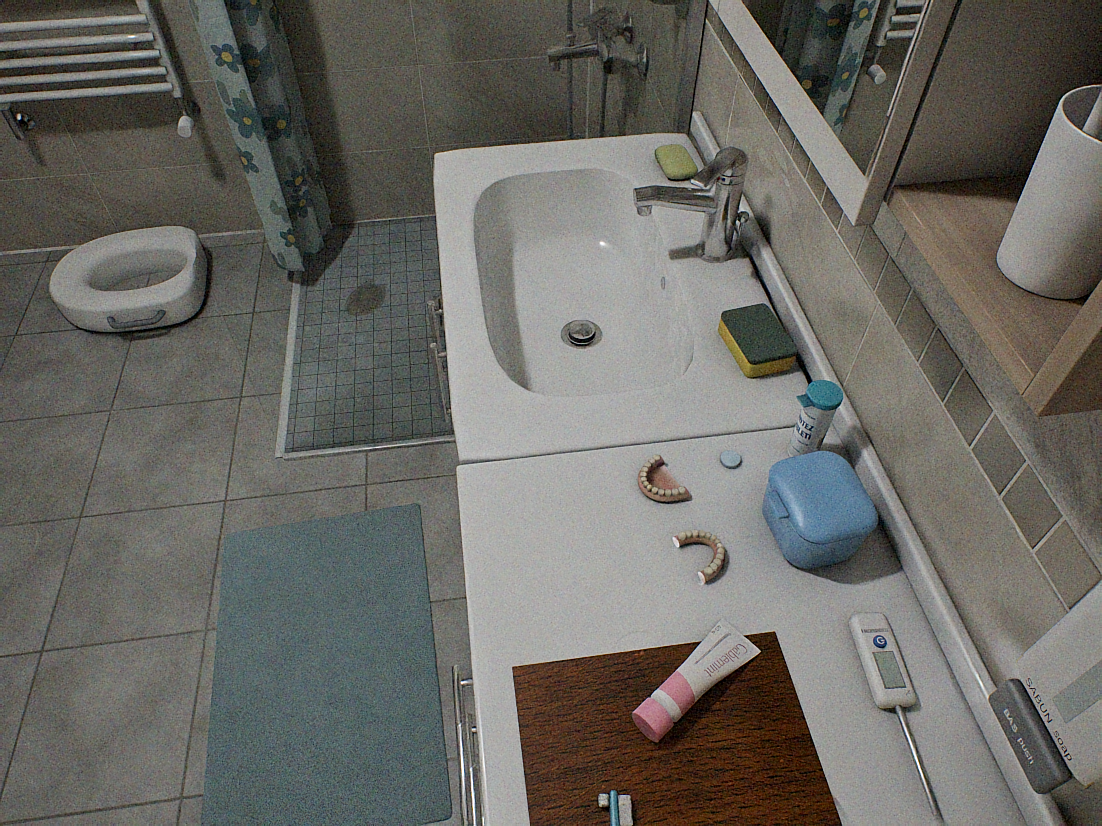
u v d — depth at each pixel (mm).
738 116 1178
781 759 691
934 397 752
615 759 692
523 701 725
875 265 834
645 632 770
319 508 1880
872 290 847
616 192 1306
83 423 2055
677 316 1122
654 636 767
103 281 2366
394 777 1484
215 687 1597
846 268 897
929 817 662
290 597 1725
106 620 1698
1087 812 609
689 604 788
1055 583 616
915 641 762
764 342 981
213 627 1686
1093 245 438
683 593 796
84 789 1478
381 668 1620
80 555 1802
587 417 947
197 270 2302
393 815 1441
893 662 730
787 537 795
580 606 788
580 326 1227
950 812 664
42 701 1586
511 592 798
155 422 2056
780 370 989
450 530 1838
